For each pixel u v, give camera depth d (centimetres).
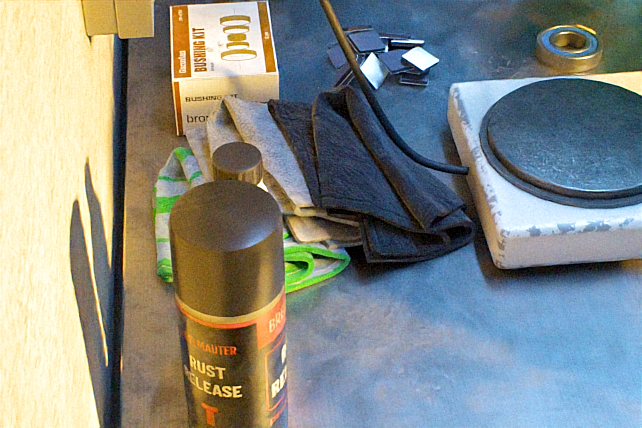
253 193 67.2
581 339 86.0
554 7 121.0
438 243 92.4
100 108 93.3
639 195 90.0
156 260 92.2
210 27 106.7
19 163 53.1
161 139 103.9
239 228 64.9
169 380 82.9
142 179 99.7
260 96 102.6
